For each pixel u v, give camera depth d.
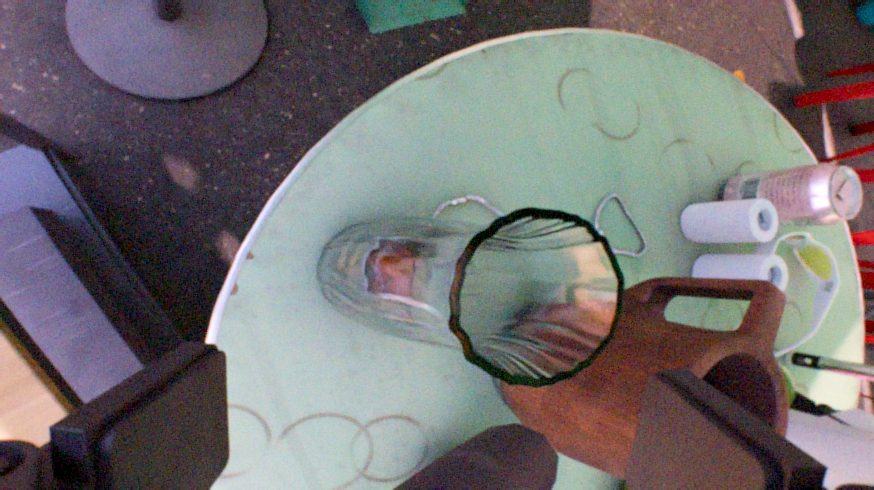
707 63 0.480
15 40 0.835
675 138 0.457
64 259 0.666
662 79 0.453
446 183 0.366
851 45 1.922
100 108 0.895
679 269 0.456
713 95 0.482
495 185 0.381
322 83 1.064
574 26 1.327
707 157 0.475
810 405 0.438
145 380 0.069
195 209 0.965
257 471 0.312
